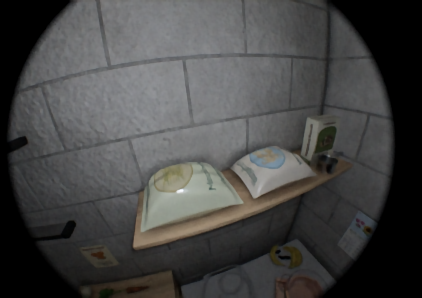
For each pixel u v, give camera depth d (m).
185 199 0.367
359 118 0.498
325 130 0.510
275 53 0.493
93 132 0.427
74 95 0.373
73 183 0.464
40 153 0.394
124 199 0.545
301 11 0.452
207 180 0.401
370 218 0.483
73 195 0.479
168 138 0.505
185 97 0.470
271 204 0.421
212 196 0.384
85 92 0.380
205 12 0.386
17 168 0.381
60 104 0.368
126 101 0.424
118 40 0.356
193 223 0.392
